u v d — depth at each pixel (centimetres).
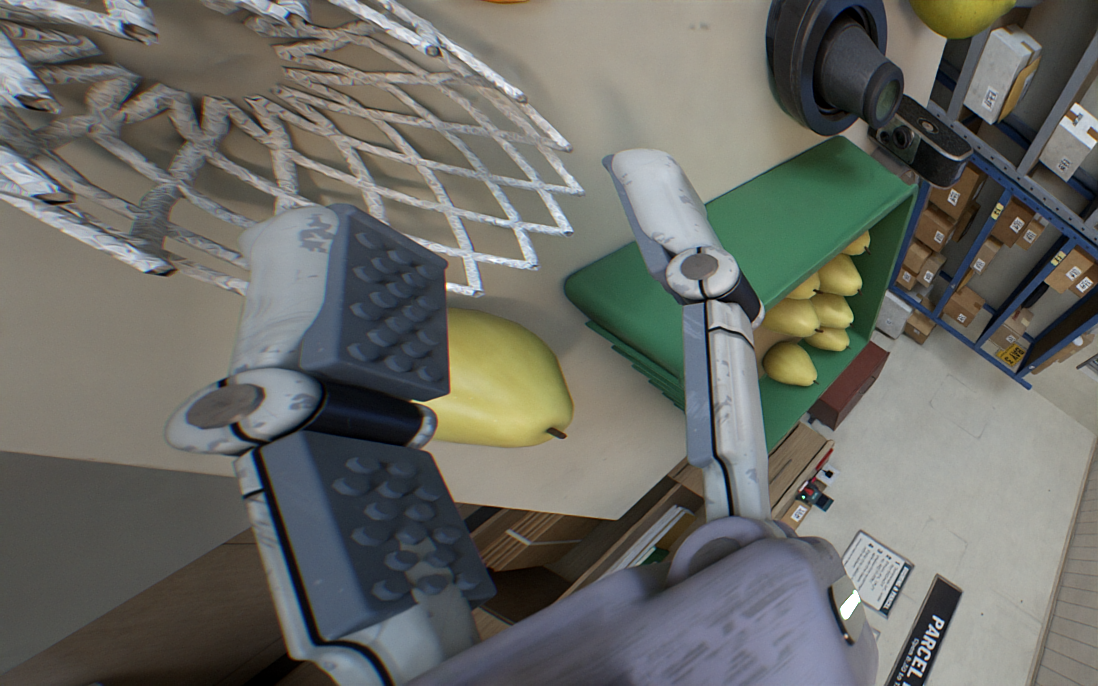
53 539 20.0
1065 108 130.8
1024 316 238.6
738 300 7.0
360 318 5.6
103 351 11.9
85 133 9.6
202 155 11.1
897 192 37.9
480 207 17.7
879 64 25.8
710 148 26.6
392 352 5.8
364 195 13.4
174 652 82.6
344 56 12.3
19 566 19.6
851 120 32.3
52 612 21.5
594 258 24.2
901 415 274.2
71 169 9.1
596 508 44.0
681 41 20.7
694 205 7.5
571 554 172.5
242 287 9.6
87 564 21.5
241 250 5.5
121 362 12.3
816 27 23.0
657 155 7.6
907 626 216.1
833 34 24.8
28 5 6.2
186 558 24.9
